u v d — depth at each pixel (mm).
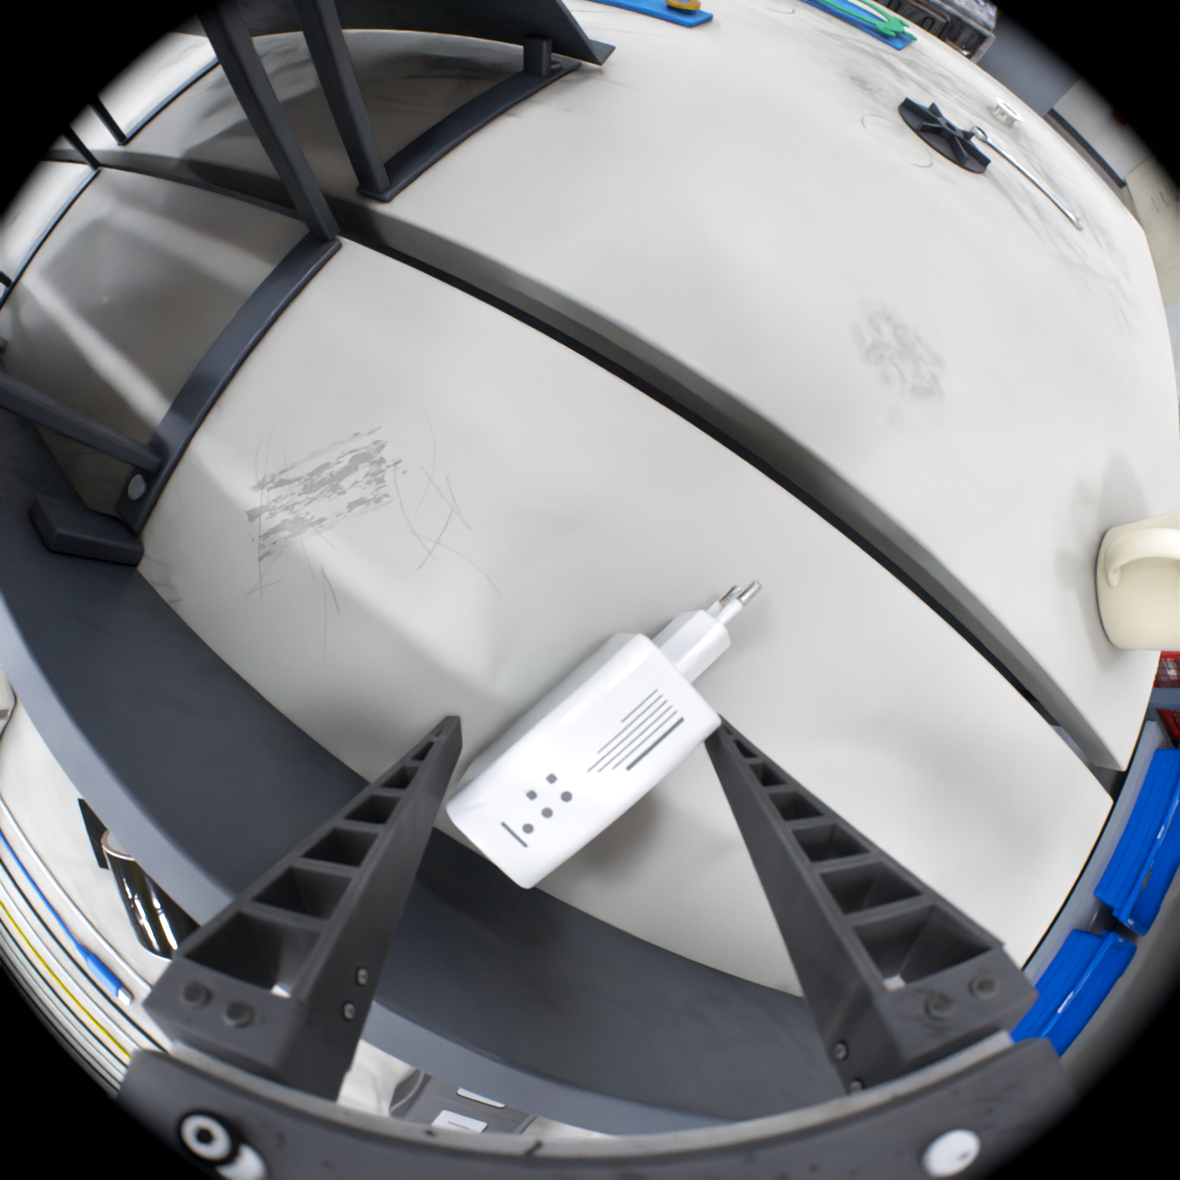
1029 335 219
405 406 189
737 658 192
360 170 172
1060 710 225
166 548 177
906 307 210
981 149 238
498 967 117
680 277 201
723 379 199
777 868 87
